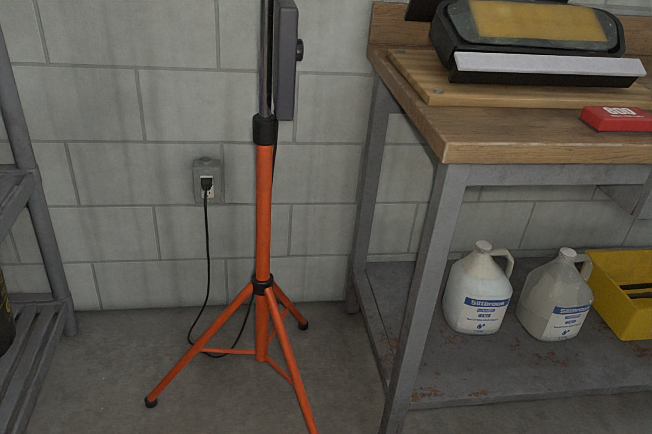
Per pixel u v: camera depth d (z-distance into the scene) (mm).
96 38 1236
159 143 1406
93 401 1412
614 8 1381
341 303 1818
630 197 1021
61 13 1195
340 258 1723
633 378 1368
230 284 1716
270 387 1496
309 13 1275
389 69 1145
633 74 1031
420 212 1665
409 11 1133
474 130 885
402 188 1603
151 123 1372
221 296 1740
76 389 1440
